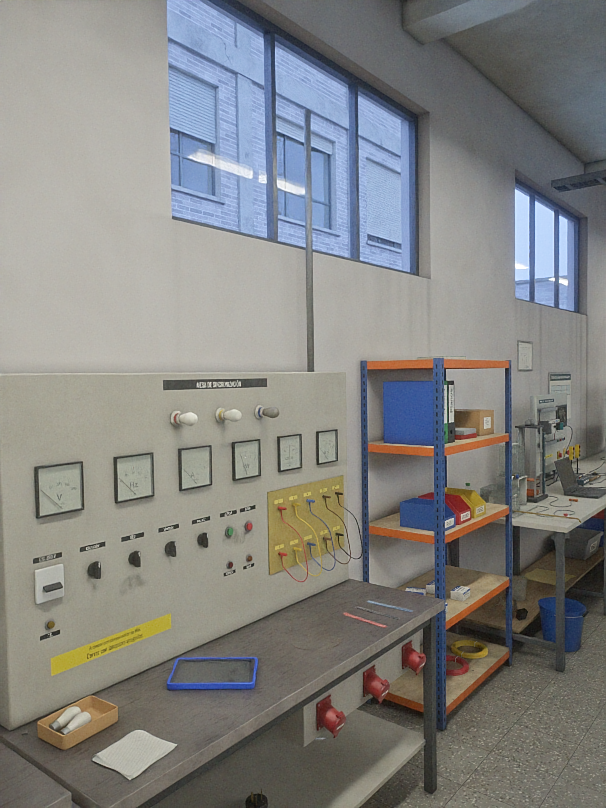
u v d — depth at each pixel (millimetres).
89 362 2064
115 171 2130
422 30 3591
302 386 2602
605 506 4242
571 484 4666
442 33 3626
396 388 3230
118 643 1928
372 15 3332
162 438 2048
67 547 1792
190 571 2147
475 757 2863
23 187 1885
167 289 2307
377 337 3412
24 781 1385
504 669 3712
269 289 2736
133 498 1950
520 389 5070
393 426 3250
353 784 2343
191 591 2152
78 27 2017
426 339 3840
